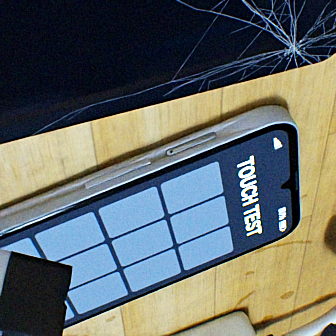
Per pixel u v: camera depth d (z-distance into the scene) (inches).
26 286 4.82
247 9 8.59
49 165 10.01
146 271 11.98
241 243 12.36
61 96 8.60
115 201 10.36
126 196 10.36
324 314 15.96
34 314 4.68
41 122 8.80
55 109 8.72
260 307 15.43
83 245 10.87
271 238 12.58
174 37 8.53
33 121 8.74
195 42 8.70
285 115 10.49
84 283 11.62
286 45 9.25
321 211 13.45
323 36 9.36
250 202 11.55
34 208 10.14
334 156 12.29
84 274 11.43
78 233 10.61
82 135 9.81
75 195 10.16
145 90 8.99
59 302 4.81
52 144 9.74
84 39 8.11
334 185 12.96
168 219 11.12
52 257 10.82
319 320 15.88
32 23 7.72
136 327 14.17
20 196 10.26
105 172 10.27
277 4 8.70
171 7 8.19
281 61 9.44
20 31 7.74
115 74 8.64
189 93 9.30
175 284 13.51
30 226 10.12
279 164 11.06
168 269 12.17
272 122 10.33
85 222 10.48
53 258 10.85
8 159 9.65
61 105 8.71
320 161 12.25
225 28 8.69
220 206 11.34
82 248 10.91
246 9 8.59
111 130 9.94
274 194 11.61
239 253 12.58
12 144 9.48
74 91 8.62
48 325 4.65
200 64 8.99
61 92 8.56
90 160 10.23
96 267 11.40
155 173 10.21
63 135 9.69
